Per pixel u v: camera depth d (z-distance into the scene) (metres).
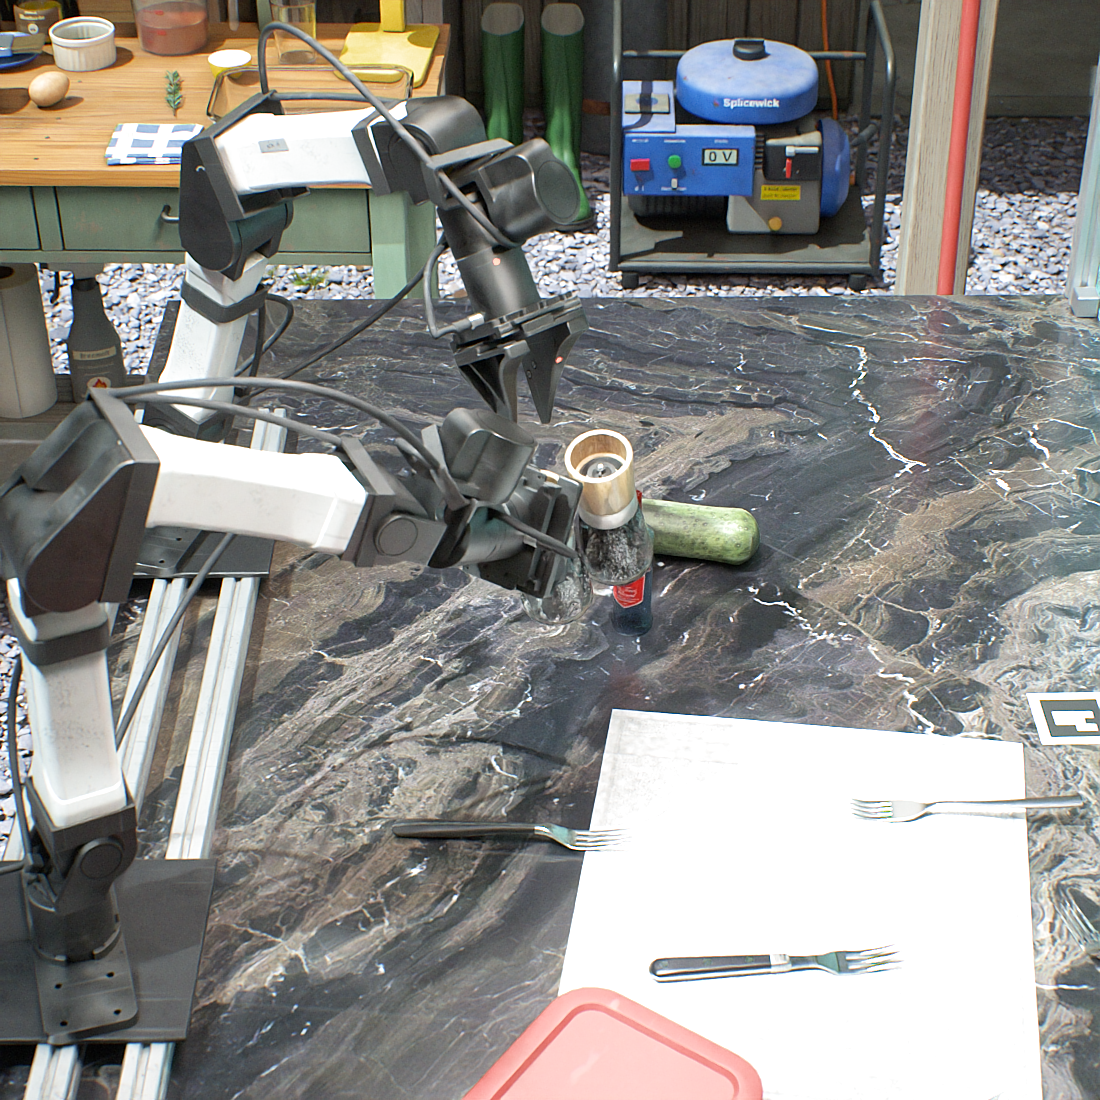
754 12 4.703
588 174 4.577
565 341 1.795
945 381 2.482
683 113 4.240
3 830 2.900
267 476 1.534
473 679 2.033
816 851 1.834
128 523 1.465
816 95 4.065
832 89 4.617
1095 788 1.905
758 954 1.720
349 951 1.745
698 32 4.732
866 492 2.293
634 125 4.000
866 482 2.309
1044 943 1.751
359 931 1.763
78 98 2.921
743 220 4.194
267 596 2.142
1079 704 2.001
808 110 4.044
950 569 2.178
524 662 2.054
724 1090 1.606
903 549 2.207
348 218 2.802
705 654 2.064
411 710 1.996
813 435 2.387
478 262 1.776
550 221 1.729
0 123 2.854
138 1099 1.588
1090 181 2.534
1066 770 1.925
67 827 1.590
